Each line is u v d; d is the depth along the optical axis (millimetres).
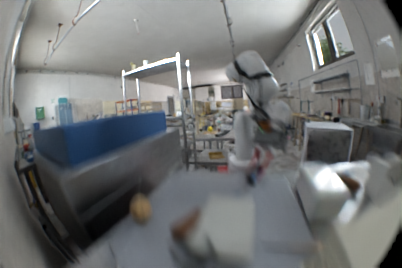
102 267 112
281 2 1605
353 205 118
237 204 241
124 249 159
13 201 130
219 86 12440
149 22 2559
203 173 438
